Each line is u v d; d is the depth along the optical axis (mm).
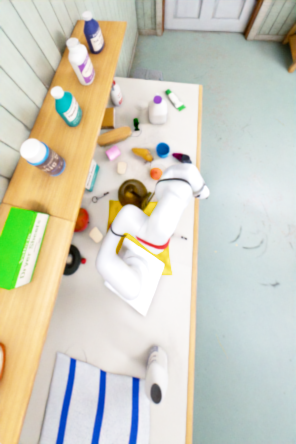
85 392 849
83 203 1194
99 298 986
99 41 981
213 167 2015
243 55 2575
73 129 849
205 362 1434
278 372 1370
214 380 1391
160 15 2632
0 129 717
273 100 2250
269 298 1538
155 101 1192
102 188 1218
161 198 766
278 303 1520
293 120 2121
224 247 1715
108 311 960
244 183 1914
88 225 1137
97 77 958
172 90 1463
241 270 1633
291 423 1270
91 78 929
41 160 645
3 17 683
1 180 746
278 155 1986
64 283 1032
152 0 2507
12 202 745
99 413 819
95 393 844
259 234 1723
